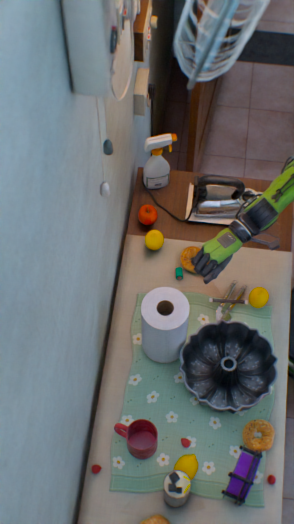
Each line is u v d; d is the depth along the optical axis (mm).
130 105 2114
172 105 3585
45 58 1011
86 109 1386
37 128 1011
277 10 3900
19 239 981
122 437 1981
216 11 1028
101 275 1894
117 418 2009
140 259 2249
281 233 2307
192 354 2065
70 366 1549
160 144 2213
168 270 2231
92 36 1101
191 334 2022
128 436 1948
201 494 1909
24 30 888
